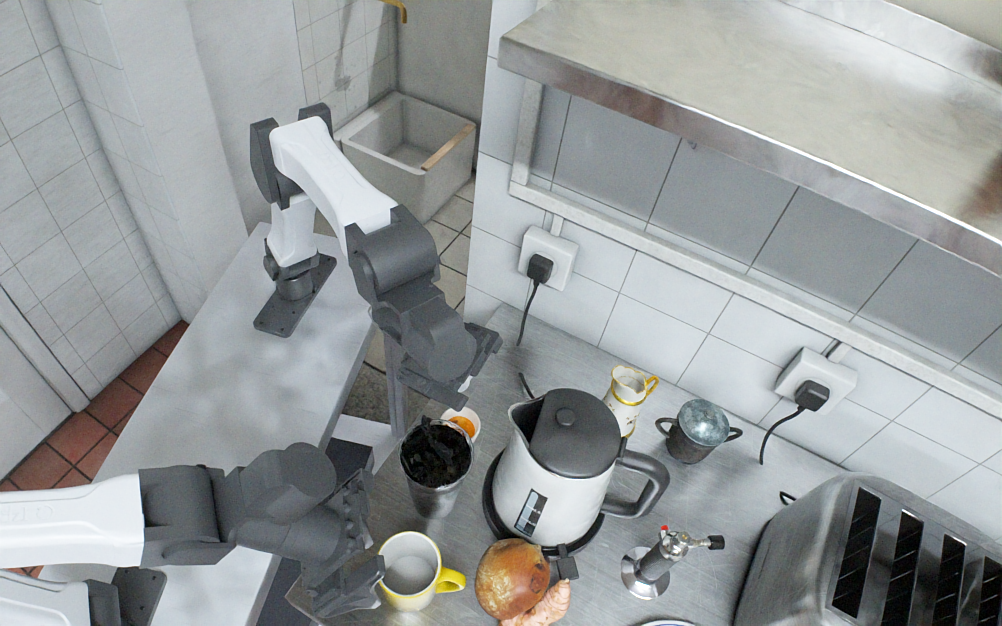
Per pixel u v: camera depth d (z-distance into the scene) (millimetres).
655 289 883
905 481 887
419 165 2691
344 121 2422
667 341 945
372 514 810
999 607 615
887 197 357
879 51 500
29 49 1181
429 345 551
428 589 670
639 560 786
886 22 507
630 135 732
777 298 767
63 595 536
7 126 1215
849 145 380
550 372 995
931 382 728
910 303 690
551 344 1033
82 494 432
